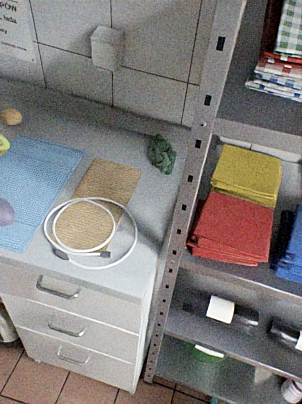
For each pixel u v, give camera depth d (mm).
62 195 951
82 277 818
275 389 1435
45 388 1507
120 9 909
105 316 993
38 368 1546
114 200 949
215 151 1064
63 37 1005
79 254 845
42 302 1044
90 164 1024
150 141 1099
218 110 554
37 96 1135
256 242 828
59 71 1084
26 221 892
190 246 857
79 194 952
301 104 575
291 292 815
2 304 1436
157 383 1544
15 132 1075
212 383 1426
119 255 858
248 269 839
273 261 845
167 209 950
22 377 1525
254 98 577
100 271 830
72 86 1107
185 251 854
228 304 1134
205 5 849
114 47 921
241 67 625
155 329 1149
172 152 1028
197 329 1144
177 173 1029
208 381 1428
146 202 959
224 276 837
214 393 1407
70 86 1109
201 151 595
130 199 961
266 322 1176
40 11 975
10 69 1132
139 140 1098
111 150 1064
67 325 1118
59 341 1241
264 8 746
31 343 1337
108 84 1065
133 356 1146
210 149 1067
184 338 1138
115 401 1497
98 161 1028
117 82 1051
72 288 926
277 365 1104
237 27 450
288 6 594
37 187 957
